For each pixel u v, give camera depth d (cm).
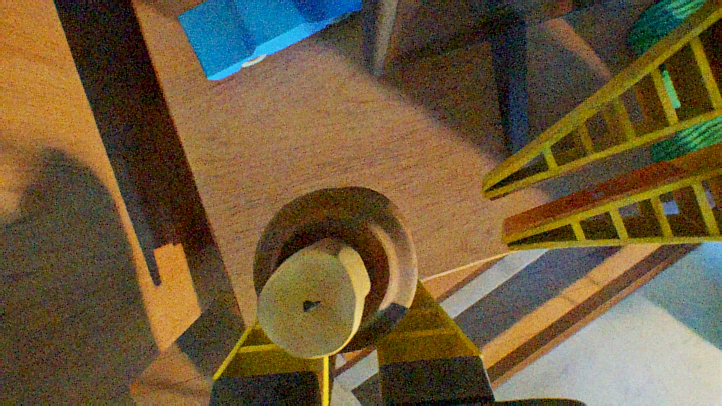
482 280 85.8
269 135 45.9
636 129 12.7
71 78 45.3
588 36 44.9
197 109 45.8
